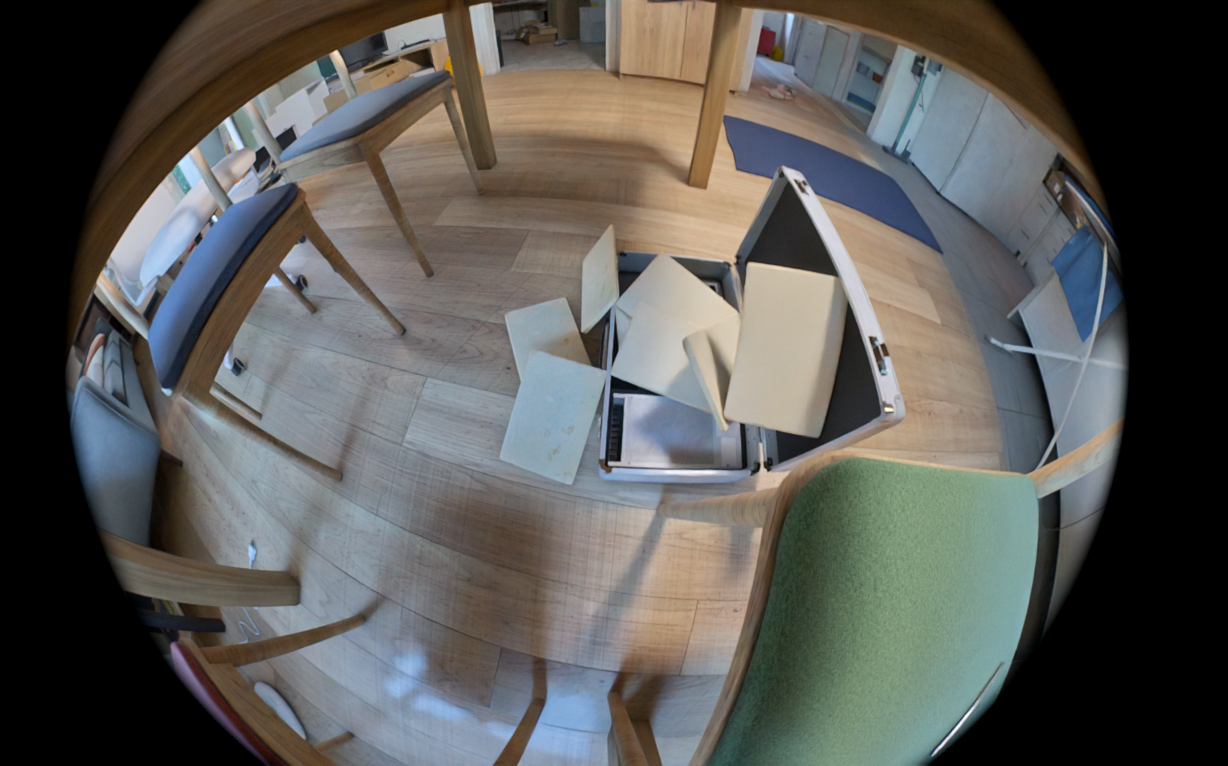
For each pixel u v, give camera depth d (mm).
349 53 1470
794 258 476
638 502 545
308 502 503
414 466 568
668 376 570
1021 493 91
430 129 1395
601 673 380
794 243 475
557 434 568
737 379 414
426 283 800
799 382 377
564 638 418
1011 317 760
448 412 627
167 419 528
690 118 1364
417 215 962
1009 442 488
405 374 668
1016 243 1093
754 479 556
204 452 506
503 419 622
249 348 708
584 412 569
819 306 356
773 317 386
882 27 75
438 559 481
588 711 334
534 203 955
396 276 819
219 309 239
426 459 577
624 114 1357
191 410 570
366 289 571
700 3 1114
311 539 461
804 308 366
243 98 182
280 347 708
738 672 102
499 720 311
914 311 767
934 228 1075
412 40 1621
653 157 1112
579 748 281
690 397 559
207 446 519
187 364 189
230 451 529
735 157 1132
